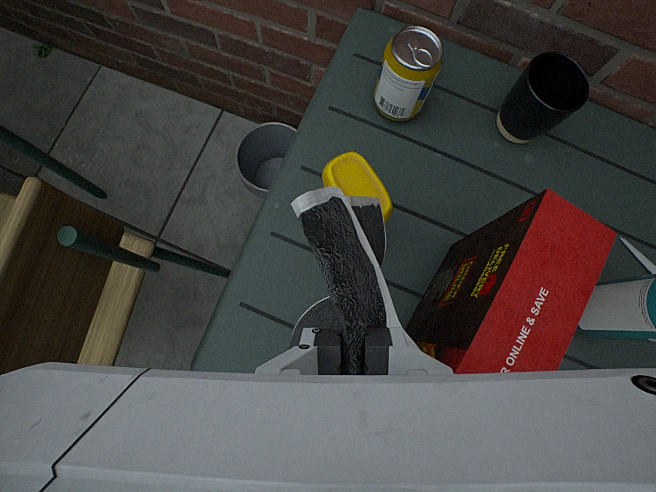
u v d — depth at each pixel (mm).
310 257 470
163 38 903
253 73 905
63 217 330
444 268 439
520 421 79
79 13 938
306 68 801
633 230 483
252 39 776
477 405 85
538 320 249
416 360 121
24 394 91
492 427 78
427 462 70
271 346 450
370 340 137
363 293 150
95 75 1189
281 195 485
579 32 469
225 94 1068
